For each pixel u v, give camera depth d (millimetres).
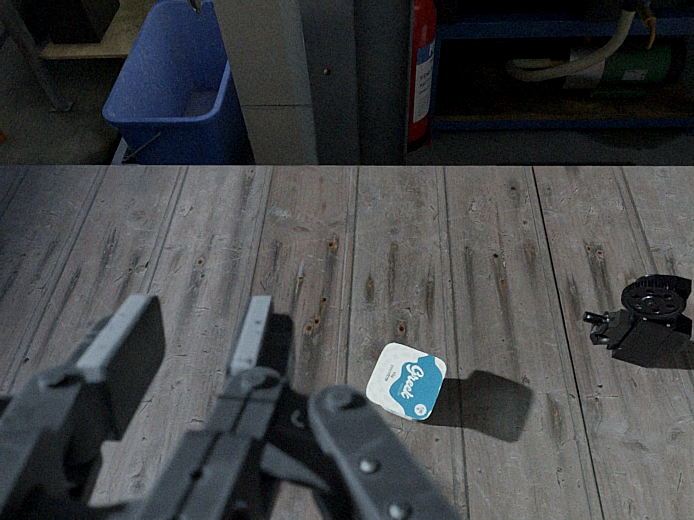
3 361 591
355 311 604
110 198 726
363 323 594
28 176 760
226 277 640
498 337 576
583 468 494
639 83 1791
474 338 576
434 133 1876
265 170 742
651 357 529
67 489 102
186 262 656
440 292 612
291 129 1005
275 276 637
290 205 702
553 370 551
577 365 552
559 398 533
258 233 677
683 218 655
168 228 690
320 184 721
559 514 473
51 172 762
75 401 109
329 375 561
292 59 883
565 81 1758
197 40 1474
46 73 1955
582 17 1498
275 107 965
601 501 477
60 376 112
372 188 711
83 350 133
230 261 654
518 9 2165
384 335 584
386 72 969
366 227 673
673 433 508
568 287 607
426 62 1183
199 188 728
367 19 888
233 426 101
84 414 114
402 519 83
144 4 2086
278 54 876
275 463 112
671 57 1709
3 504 79
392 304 606
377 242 659
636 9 1303
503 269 626
